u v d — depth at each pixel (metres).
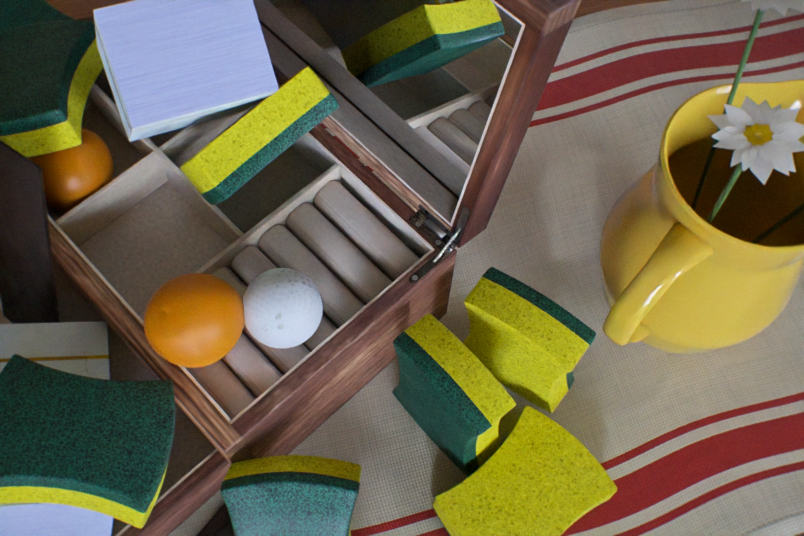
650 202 0.502
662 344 0.560
